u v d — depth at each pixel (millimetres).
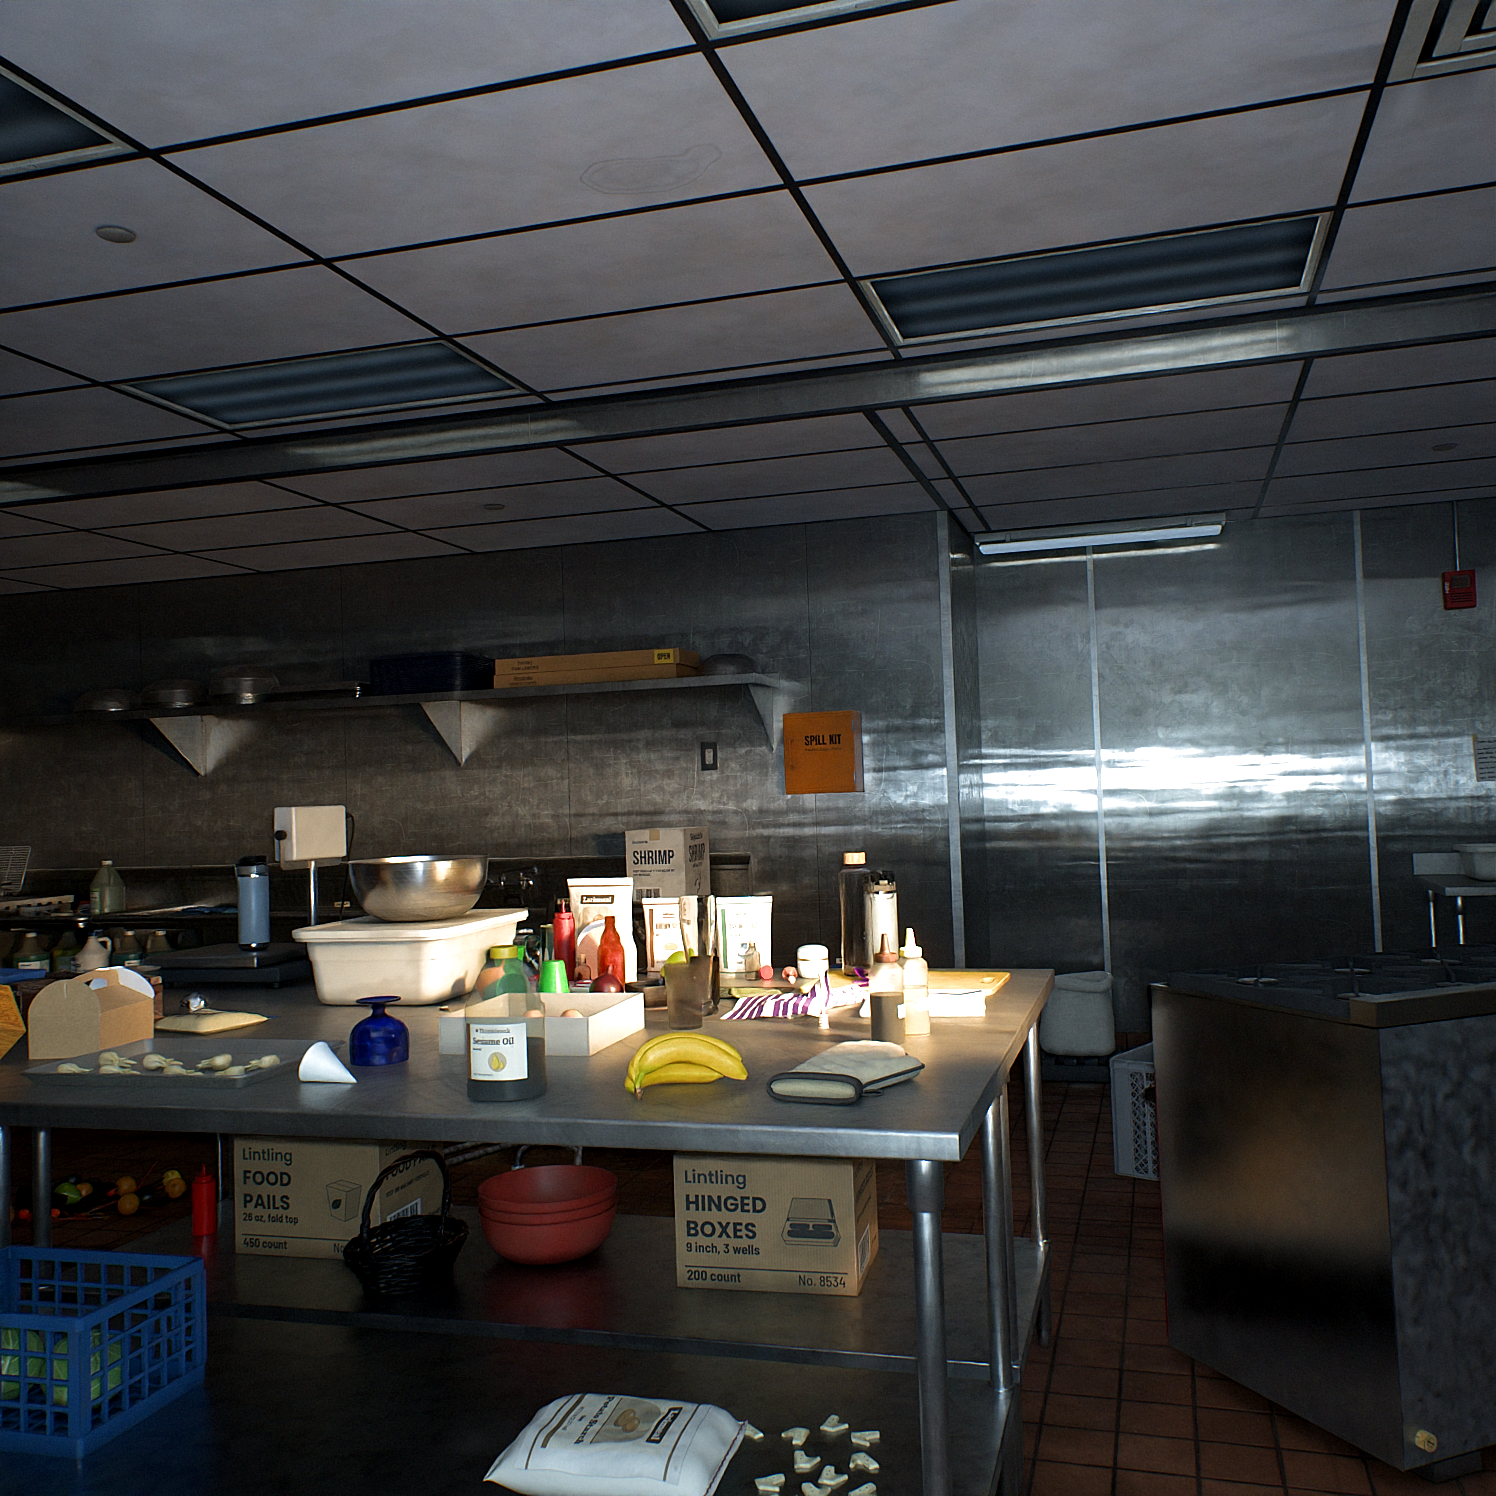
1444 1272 2699
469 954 3327
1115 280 3818
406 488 5352
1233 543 6626
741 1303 3046
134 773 7307
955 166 3062
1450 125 2972
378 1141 3423
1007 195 3222
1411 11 2511
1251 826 6572
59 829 7434
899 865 6138
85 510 5556
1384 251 3663
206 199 3105
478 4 2386
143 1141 5846
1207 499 6104
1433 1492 2651
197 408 4722
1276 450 5231
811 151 2967
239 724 7131
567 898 6531
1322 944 6472
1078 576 6828
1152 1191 4613
